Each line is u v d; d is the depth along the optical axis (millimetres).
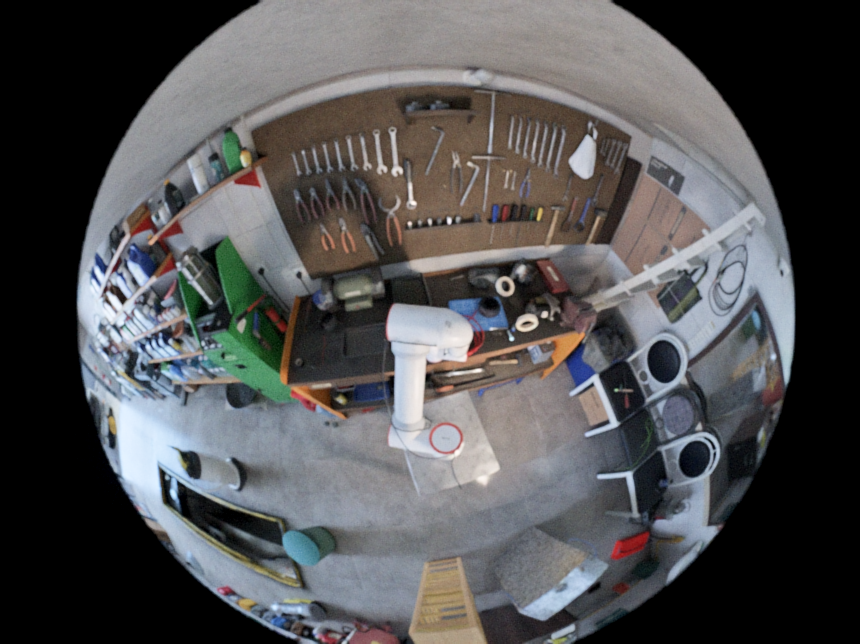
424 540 1054
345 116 600
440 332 598
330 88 496
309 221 934
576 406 1654
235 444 1365
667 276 826
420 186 938
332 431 1595
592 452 1370
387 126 681
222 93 131
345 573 767
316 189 821
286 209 844
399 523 1146
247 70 110
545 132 744
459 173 902
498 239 1275
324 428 1606
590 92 452
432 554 970
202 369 1361
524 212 1095
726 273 467
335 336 1169
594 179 978
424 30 178
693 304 758
